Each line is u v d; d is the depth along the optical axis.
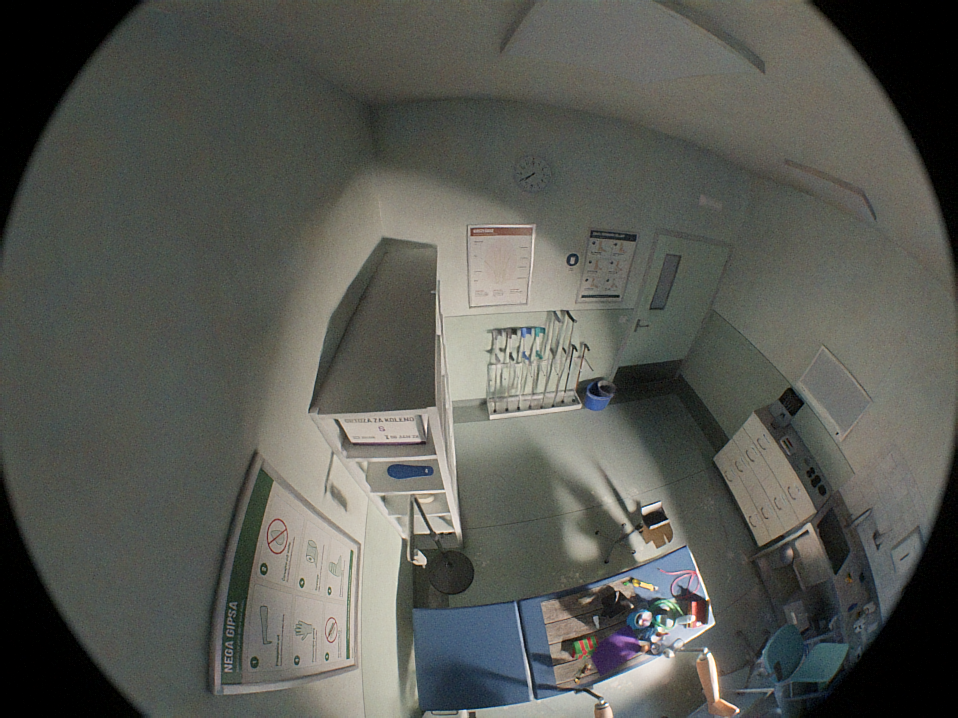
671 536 1.611
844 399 0.984
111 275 0.155
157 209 0.220
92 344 0.131
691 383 3.256
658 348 3.086
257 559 0.392
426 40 0.530
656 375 3.416
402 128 1.483
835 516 0.798
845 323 0.984
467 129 1.542
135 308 0.210
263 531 0.446
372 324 1.194
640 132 1.548
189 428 0.317
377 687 0.609
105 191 0.103
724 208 1.935
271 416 0.587
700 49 0.259
